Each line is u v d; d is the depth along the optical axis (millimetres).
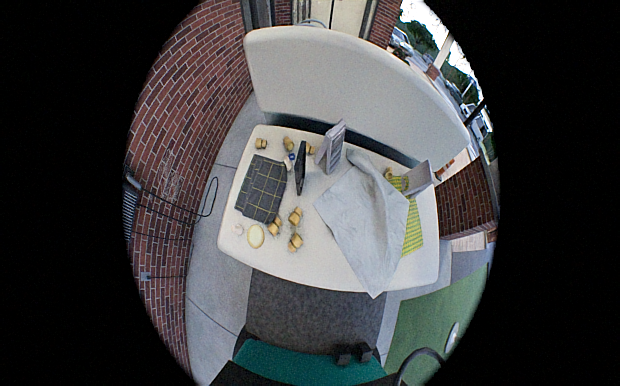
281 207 387
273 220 373
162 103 359
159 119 379
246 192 390
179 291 654
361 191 418
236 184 398
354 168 446
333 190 414
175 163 663
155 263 409
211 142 1125
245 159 429
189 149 813
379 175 444
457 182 816
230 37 761
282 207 387
